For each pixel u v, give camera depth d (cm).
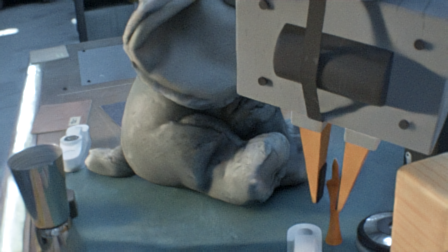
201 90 43.1
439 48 27.2
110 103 75.1
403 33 27.8
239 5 32.1
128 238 44.3
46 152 41.6
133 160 49.5
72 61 97.5
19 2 798.7
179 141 45.9
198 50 43.8
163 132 46.3
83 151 57.9
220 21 43.4
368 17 28.4
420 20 26.9
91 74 88.7
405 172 33.1
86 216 47.9
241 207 47.8
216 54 43.9
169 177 48.0
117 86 81.8
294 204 47.6
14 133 67.5
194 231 44.8
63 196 40.2
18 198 51.6
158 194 50.8
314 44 29.4
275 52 30.9
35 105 76.7
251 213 46.8
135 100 48.5
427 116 29.8
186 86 43.0
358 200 47.4
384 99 30.1
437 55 27.5
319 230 40.1
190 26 43.7
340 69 29.4
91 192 51.9
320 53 29.8
